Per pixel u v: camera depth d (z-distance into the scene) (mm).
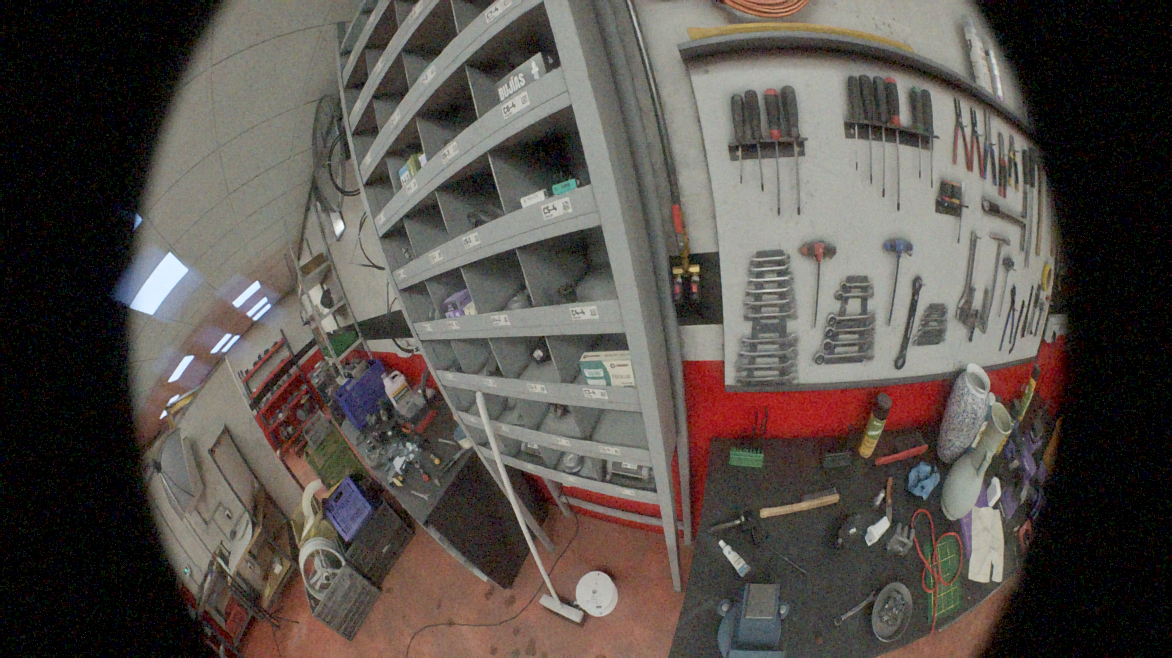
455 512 1144
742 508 694
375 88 466
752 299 666
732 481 800
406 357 1802
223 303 1148
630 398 615
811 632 341
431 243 762
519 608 1288
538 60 367
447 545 1102
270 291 2753
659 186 655
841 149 395
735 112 457
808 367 671
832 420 722
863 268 482
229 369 1163
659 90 536
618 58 496
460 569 1545
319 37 385
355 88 543
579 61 327
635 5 438
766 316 657
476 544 1228
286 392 3963
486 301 732
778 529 611
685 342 837
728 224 609
